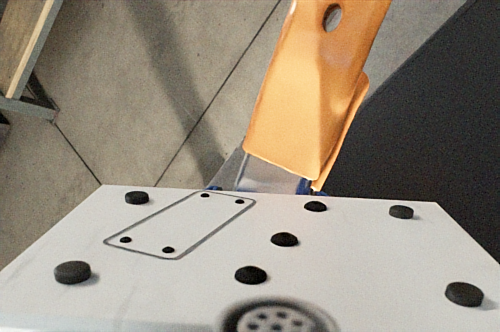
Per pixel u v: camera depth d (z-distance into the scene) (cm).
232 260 8.4
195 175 151.5
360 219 10.6
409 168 35.9
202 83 146.2
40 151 191.2
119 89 164.8
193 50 146.6
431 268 8.4
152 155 160.1
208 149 147.7
